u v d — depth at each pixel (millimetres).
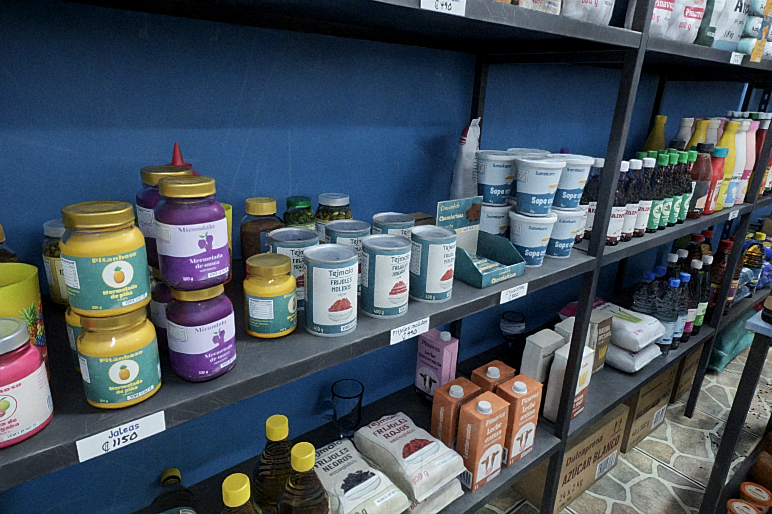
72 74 716
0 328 442
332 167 1044
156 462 975
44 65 694
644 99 1847
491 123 1332
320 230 928
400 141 1144
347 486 881
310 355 615
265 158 940
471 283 862
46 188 734
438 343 1253
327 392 1221
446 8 592
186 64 807
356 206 1115
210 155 872
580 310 1098
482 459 1013
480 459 1008
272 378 583
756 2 1292
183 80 811
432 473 929
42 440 456
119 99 761
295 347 632
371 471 917
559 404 1188
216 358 546
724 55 1167
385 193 1159
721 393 2148
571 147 1621
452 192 1130
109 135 766
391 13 782
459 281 877
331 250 677
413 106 1140
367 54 1021
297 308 733
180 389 537
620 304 2007
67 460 459
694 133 1551
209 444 1042
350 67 1004
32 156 713
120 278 460
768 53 1416
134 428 489
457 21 837
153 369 513
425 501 943
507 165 967
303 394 1172
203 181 504
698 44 1147
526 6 739
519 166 920
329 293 640
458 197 1115
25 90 688
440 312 755
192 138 845
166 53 785
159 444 968
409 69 1102
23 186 716
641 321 1518
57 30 692
